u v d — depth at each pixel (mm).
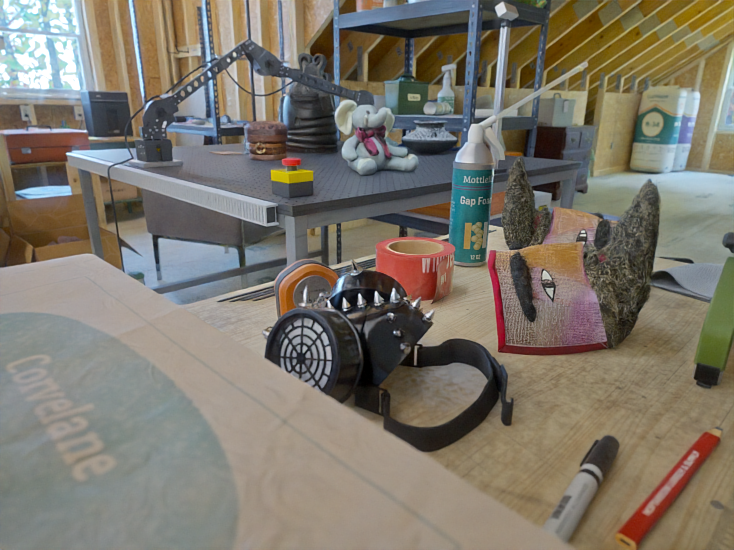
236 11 4248
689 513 336
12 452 247
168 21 4947
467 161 786
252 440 259
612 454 373
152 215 3018
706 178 7846
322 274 597
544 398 464
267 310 654
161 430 270
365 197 1166
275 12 3949
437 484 227
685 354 550
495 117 791
